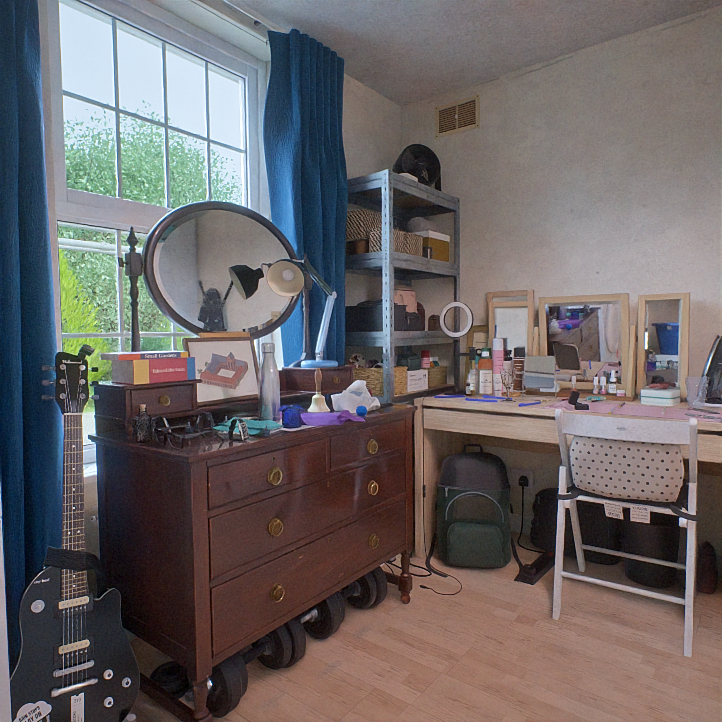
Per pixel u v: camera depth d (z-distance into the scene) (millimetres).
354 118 2792
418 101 3062
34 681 1262
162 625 1406
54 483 1528
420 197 2604
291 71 2282
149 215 2042
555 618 1969
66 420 1418
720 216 2215
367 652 1779
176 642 1366
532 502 2768
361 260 2496
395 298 2724
